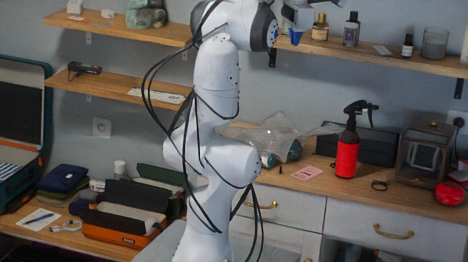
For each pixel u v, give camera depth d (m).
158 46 3.194
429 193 2.722
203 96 1.992
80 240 3.089
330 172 2.820
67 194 3.312
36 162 3.376
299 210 2.774
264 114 3.150
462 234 2.614
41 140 3.450
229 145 2.048
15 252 3.453
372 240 2.725
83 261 3.423
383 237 2.708
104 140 3.429
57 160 3.543
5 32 3.400
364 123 3.031
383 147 2.863
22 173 3.288
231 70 1.974
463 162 2.810
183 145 1.995
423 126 2.799
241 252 2.333
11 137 3.492
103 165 3.475
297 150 2.849
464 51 2.719
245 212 2.845
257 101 3.140
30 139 3.464
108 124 3.381
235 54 1.978
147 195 3.174
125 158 3.426
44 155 3.556
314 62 3.011
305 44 2.820
